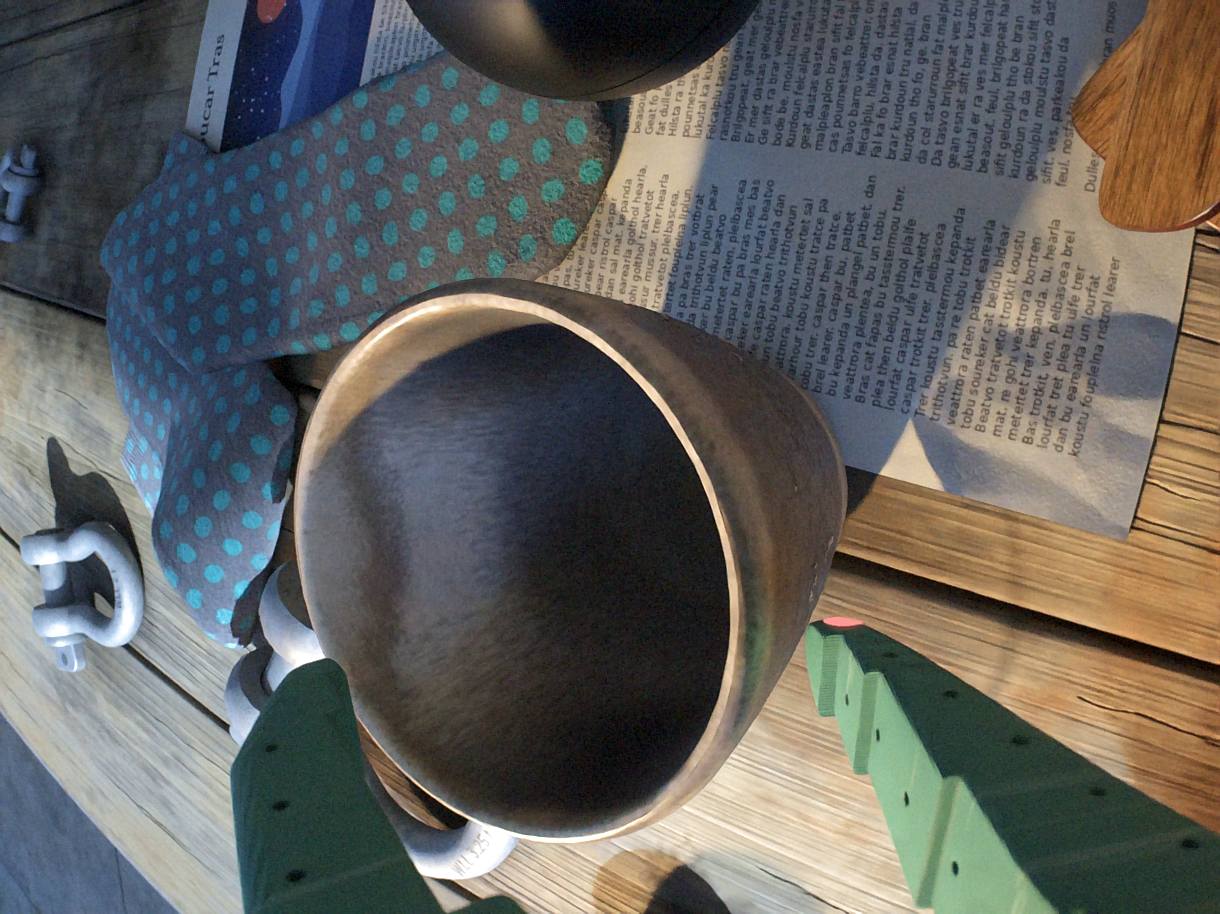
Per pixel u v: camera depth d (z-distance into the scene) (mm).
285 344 259
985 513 168
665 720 146
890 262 173
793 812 196
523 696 157
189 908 369
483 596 170
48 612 352
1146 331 148
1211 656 145
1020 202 158
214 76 290
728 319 194
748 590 100
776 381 146
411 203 233
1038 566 163
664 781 114
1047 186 155
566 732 149
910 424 174
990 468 166
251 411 260
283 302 263
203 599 265
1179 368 145
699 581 193
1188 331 143
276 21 269
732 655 101
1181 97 119
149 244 285
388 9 240
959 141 163
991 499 167
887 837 184
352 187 242
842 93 174
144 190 294
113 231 297
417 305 121
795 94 180
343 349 261
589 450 194
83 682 397
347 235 244
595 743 145
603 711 155
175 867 368
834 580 187
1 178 397
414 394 147
